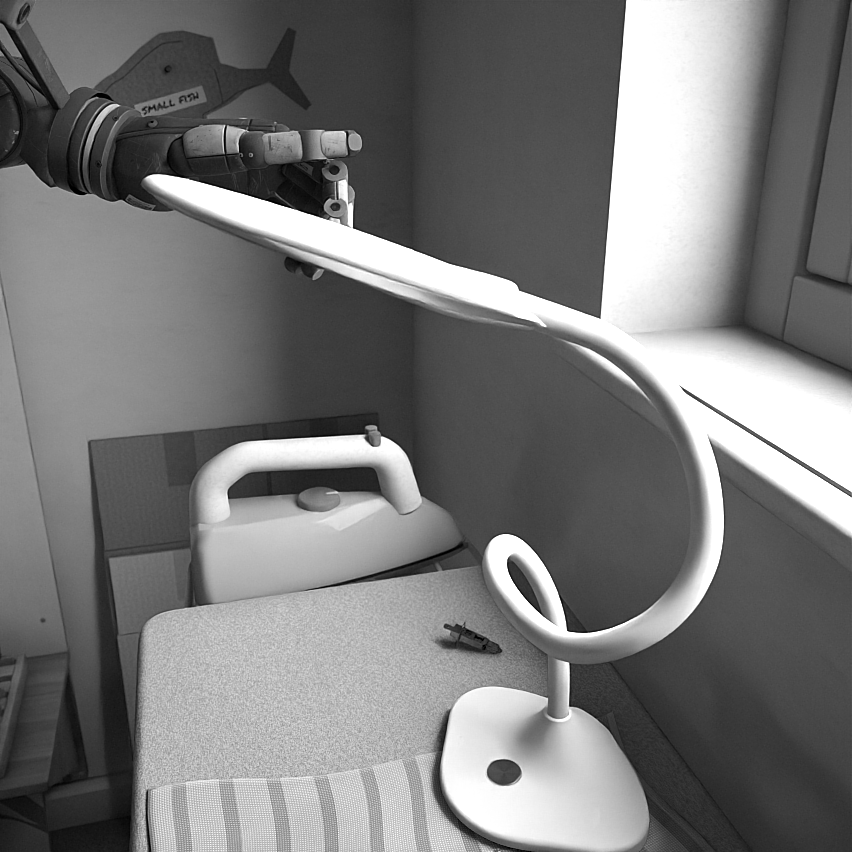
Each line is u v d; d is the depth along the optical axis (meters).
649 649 0.778
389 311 1.465
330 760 0.615
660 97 0.744
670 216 0.787
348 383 1.492
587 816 0.552
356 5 1.279
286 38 1.268
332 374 1.479
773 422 0.615
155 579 1.477
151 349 1.382
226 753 0.621
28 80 0.520
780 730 0.604
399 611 0.784
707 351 0.768
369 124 1.345
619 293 0.802
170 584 1.486
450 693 0.681
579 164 0.817
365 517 0.850
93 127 0.531
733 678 0.654
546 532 0.989
